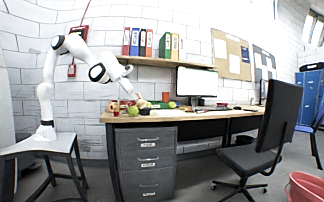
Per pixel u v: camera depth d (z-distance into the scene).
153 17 1.545
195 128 1.741
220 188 1.116
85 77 1.368
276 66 2.476
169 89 1.680
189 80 1.468
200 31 1.758
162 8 1.573
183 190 1.142
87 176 1.192
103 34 1.384
